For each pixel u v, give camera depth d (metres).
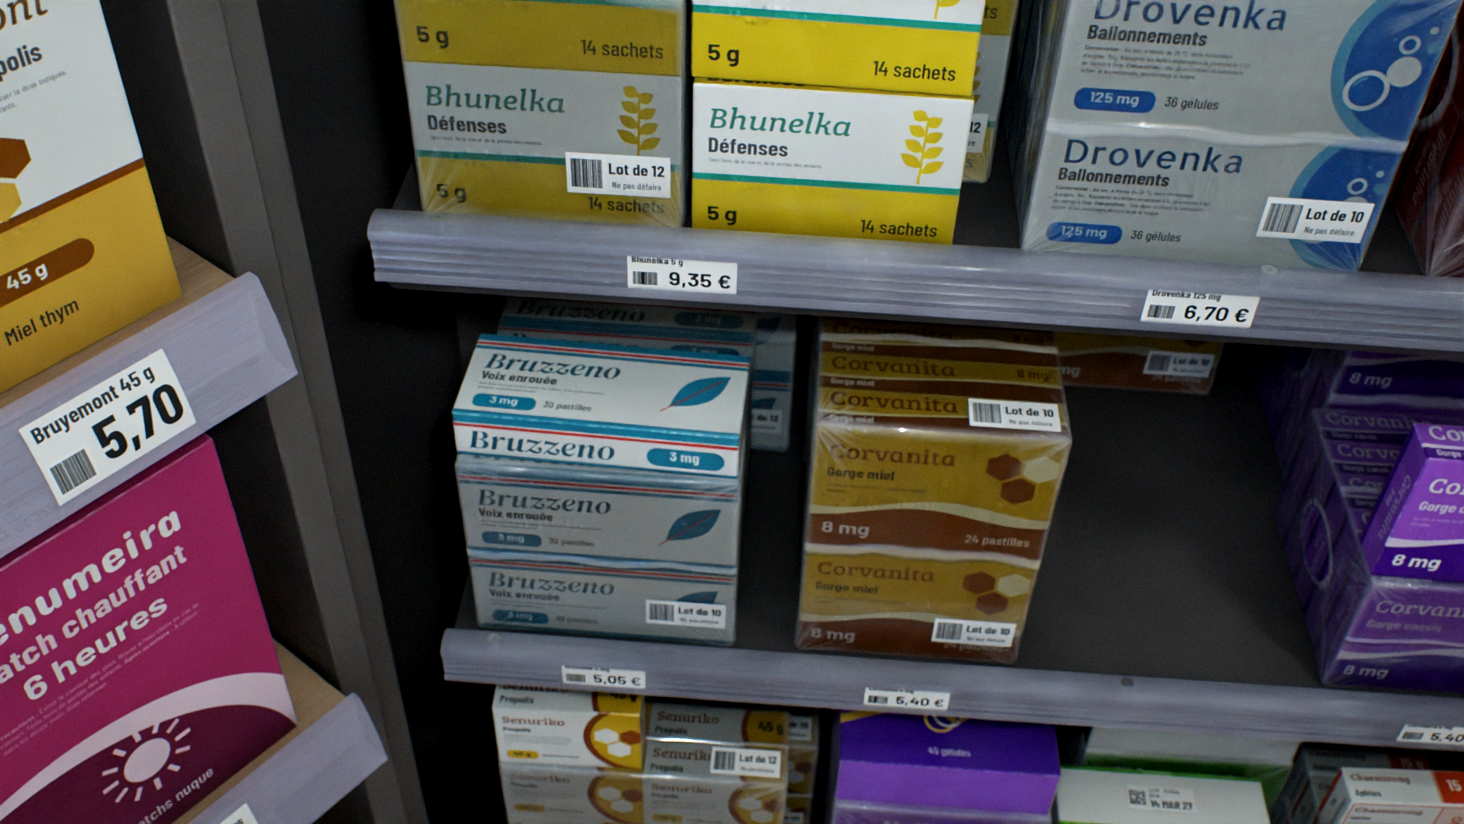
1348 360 0.685
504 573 0.641
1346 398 0.701
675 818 0.767
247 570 0.554
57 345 0.445
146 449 0.456
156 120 0.466
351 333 1.052
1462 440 0.573
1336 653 0.644
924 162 0.484
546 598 0.651
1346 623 0.635
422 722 1.375
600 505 0.608
